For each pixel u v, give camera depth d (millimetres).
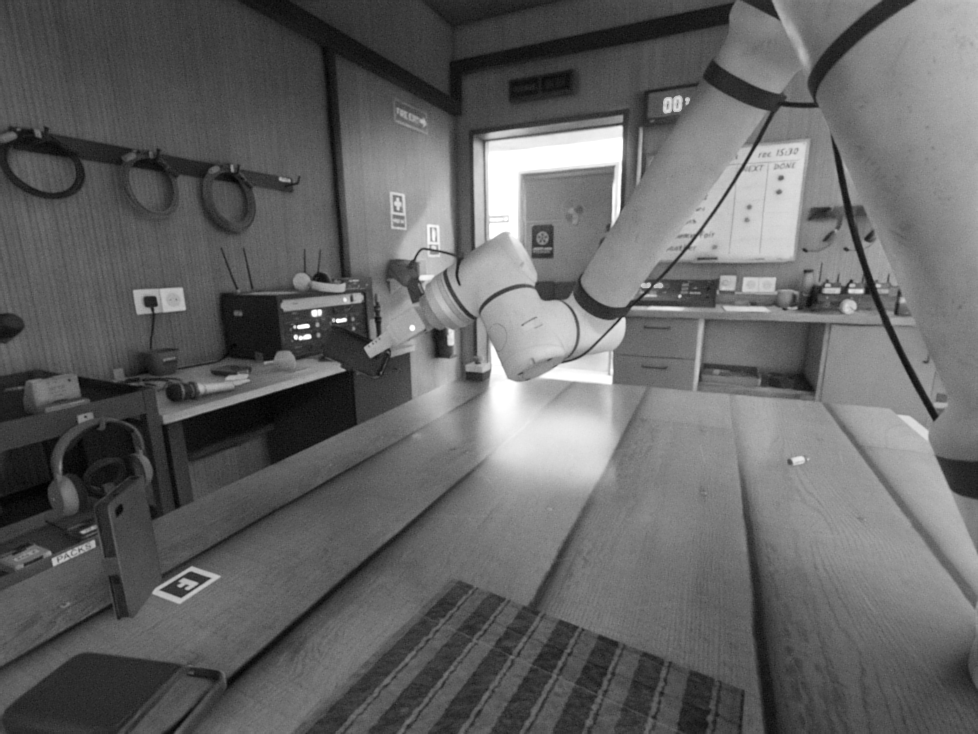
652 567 665
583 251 8487
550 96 3143
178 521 800
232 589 630
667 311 2665
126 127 1610
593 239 8374
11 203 1366
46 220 1440
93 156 1528
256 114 2043
